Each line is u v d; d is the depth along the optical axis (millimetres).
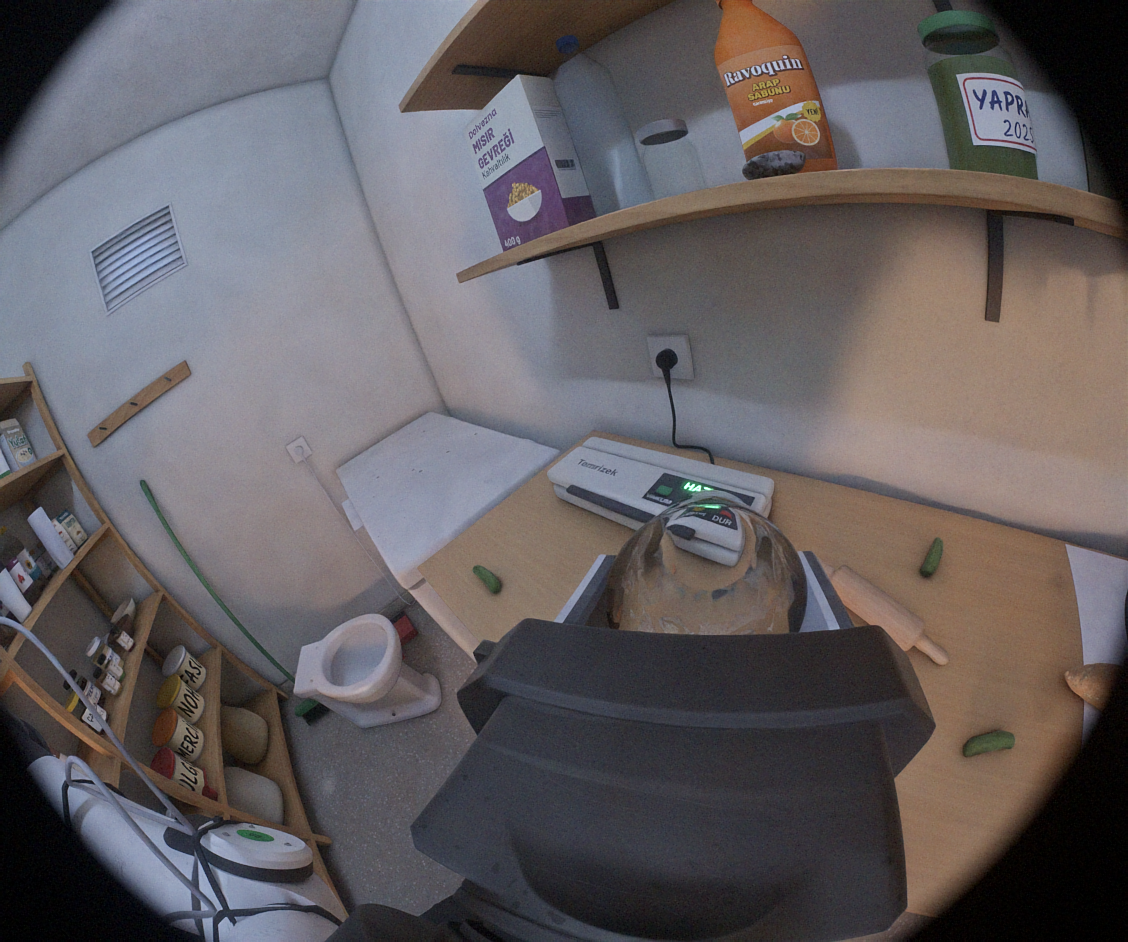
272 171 881
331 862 486
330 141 992
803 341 432
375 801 746
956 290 220
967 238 177
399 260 1232
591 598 110
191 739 488
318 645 1013
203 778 401
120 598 656
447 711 1089
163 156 529
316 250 1114
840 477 478
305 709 1037
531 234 516
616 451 646
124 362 660
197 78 395
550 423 1068
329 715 1099
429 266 1091
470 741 963
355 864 499
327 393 1278
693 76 304
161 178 563
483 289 947
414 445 1258
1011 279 147
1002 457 227
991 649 140
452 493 884
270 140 821
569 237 370
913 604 253
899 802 96
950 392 277
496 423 1344
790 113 189
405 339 1467
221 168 730
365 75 714
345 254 1199
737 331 509
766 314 457
